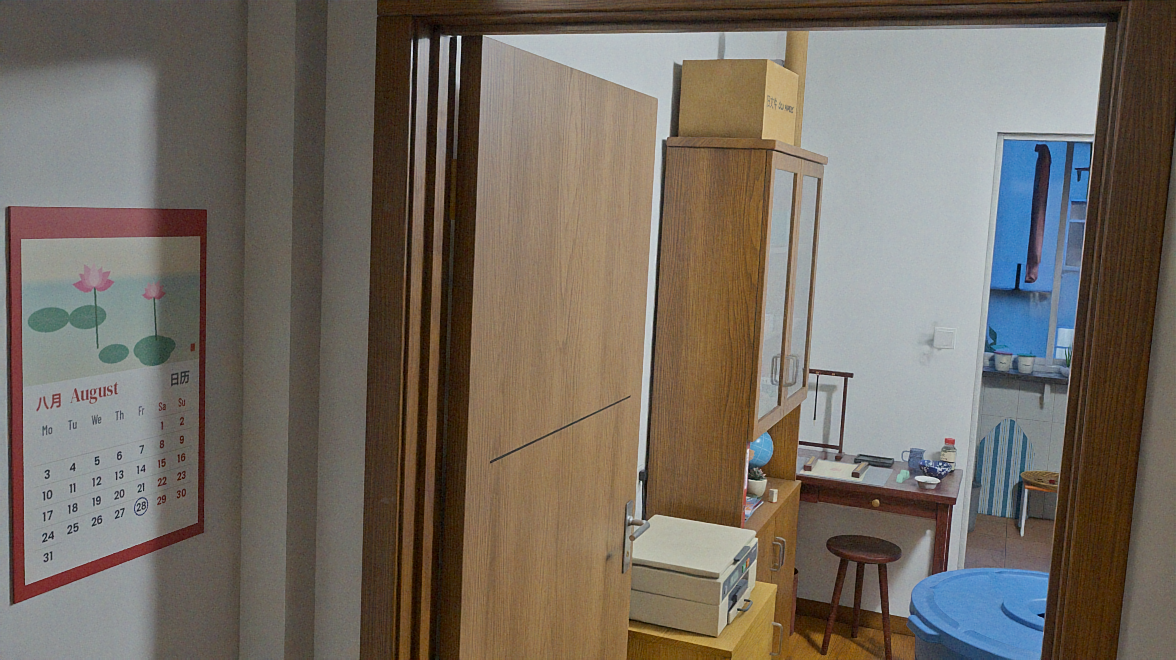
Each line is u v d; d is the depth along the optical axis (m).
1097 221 1.333
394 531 1.716
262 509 1.729
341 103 1.699
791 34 3.576
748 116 3.237
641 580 2.898
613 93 2.320
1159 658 1.320
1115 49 1.307
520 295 1.957
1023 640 2.412
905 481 4.204
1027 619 2.502
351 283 1.721
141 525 1.538
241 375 1.717
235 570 1.746
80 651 1.460
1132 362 1.291
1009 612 2.552
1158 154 1.261
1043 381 6.285
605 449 2.477
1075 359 1.367
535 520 2.118
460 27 1.657
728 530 3.189
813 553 4.743
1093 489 1.320
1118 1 1.274
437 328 1.745
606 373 2.437
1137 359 1.289
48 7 1.323
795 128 3.604
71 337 1.394
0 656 1.342
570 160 2.124
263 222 1.679
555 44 2.502
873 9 1.380
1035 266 5.884
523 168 1.921
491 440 1.895
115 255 1.450
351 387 1.739
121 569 1.516
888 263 4.513
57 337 1.374
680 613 2.863
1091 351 1.312
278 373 1.693
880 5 1.372
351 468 1.753
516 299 1.942
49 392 1.370
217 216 1.633
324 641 1.804
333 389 1.753
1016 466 6.527
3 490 1.324
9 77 1.281
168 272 1.543
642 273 2.621
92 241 1.412
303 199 1.680
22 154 1.307
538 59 1.940
